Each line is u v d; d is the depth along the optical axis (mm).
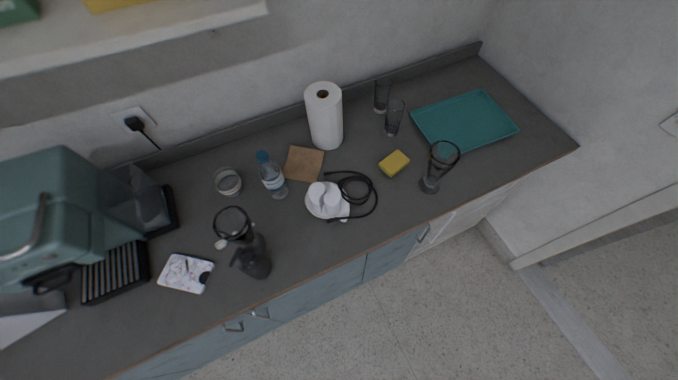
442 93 1139
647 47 776
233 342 1207
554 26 959
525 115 1076
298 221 868
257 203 900
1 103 680
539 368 1426
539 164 963
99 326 730
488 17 1166
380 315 1552
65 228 566
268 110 1044
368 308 1571
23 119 725
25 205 580
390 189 920
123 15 510
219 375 1423
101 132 833
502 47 1166
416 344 1481
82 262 612
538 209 1320
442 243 1752
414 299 1591
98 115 791
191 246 831
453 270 1669
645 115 833
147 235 811
